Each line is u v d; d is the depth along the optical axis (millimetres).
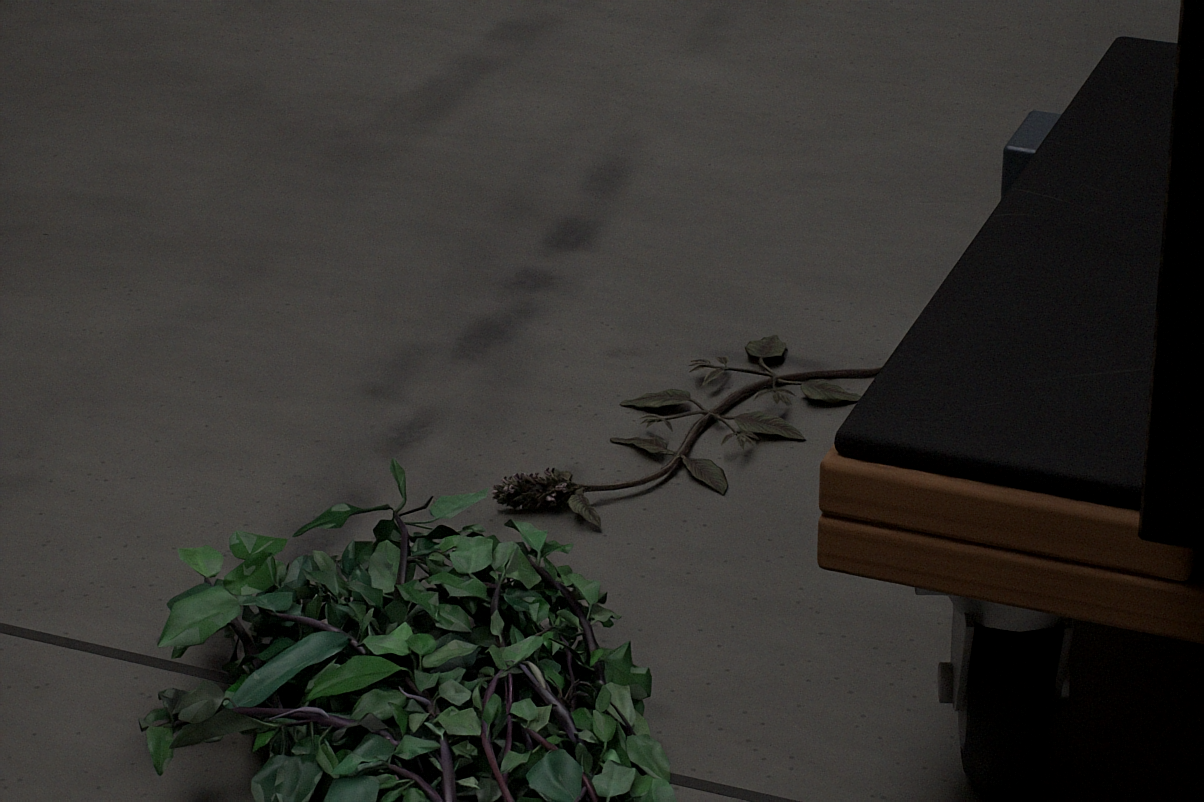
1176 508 919
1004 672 1038
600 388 1354
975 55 1694
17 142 1602
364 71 1683
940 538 990
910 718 1125
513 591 1099
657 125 1612
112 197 1540
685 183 1547
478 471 1290
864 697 1138
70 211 1525
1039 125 1478
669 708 1133
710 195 1534
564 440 1313
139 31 1739
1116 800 1079
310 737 1036
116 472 1293
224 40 1726
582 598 1108
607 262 1467
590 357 1381
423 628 1100
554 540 1146
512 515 1258
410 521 1150
